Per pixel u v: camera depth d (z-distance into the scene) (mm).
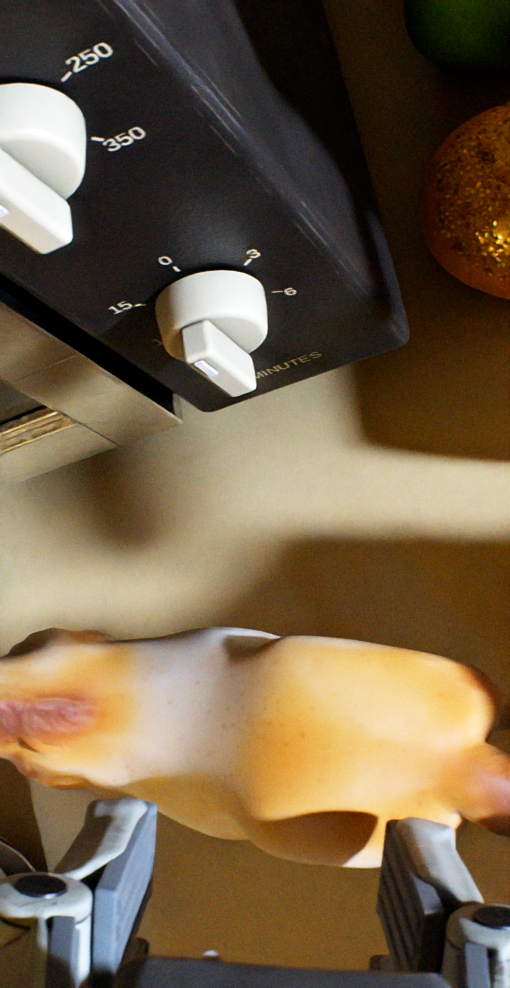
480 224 338
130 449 416
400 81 405
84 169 237
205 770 233
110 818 195
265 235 272
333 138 323
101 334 307
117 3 192
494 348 360
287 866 345
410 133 397
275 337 324
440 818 219
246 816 225
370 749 218
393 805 217
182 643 255
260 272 289
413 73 404
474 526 348
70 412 345
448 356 367
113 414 351
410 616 349
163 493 404
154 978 90
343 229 295
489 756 218
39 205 211
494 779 215
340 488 373
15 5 187
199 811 240
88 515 417
